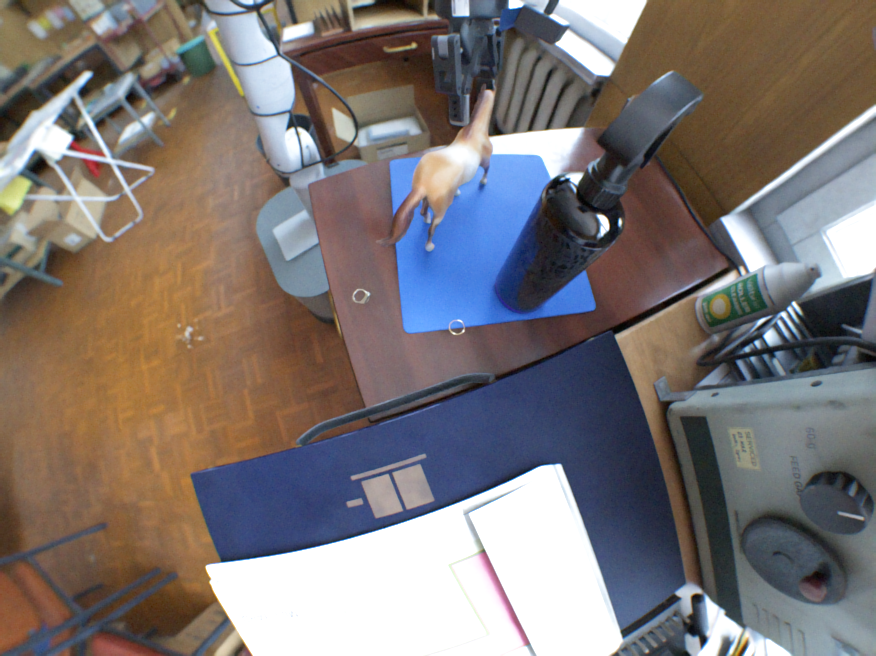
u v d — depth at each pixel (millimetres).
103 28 977
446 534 226
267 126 423
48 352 955
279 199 875
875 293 76
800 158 223
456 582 210
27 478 703
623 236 405
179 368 989
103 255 1154
